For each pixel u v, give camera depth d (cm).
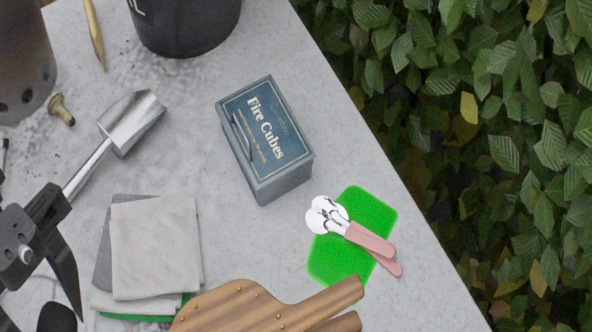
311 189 92.1
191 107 100.0
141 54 106.1
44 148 96.1
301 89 101.8
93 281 81.2
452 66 94.3
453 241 134.6
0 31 87.0
